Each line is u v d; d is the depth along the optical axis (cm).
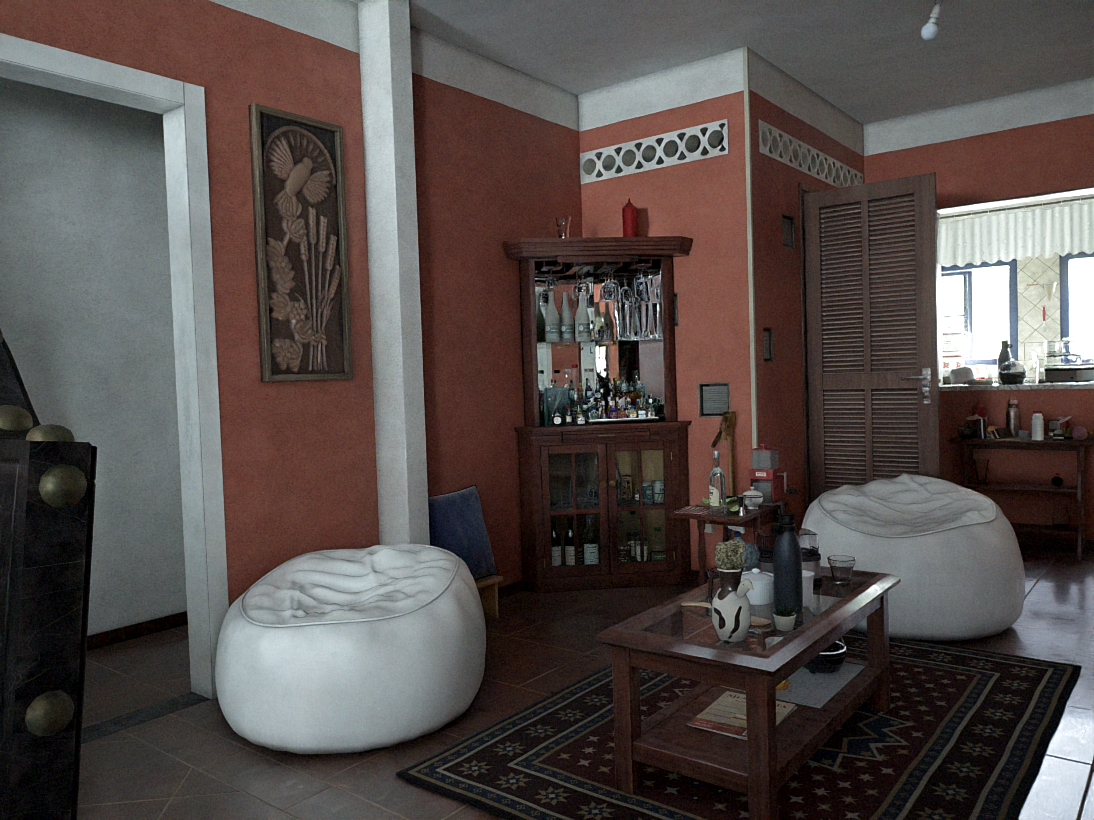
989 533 338.2
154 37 287.8
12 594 46.1
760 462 429.3
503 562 429.9
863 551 345.5
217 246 305.9
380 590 283.1
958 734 253.1
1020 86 492.6
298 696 248.2
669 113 446.4
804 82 473.4
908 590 333.4
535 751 251.0
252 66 317.4
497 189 427.1
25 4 256.3
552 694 294.7
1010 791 217.7
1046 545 505.7
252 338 317.0
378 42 349.9
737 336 428.6
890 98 506.8
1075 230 493.4
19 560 45.9
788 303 458.7
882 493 393.6
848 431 467.5
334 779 238.6
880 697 271.2
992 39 419.5
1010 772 227.8
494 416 424.8
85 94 280.9
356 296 355.9
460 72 405.9
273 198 322.1
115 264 374.8
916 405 443.1
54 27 262.7
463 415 407.0
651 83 452.1
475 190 414.2
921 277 437.7
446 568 289.5
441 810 219.4
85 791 236.3
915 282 440.1
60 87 273.7
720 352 434.9
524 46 408.8
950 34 411.4
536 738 260.0
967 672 303.6
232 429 310.4
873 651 271.9
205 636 303.4
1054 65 459.4
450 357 400.1
